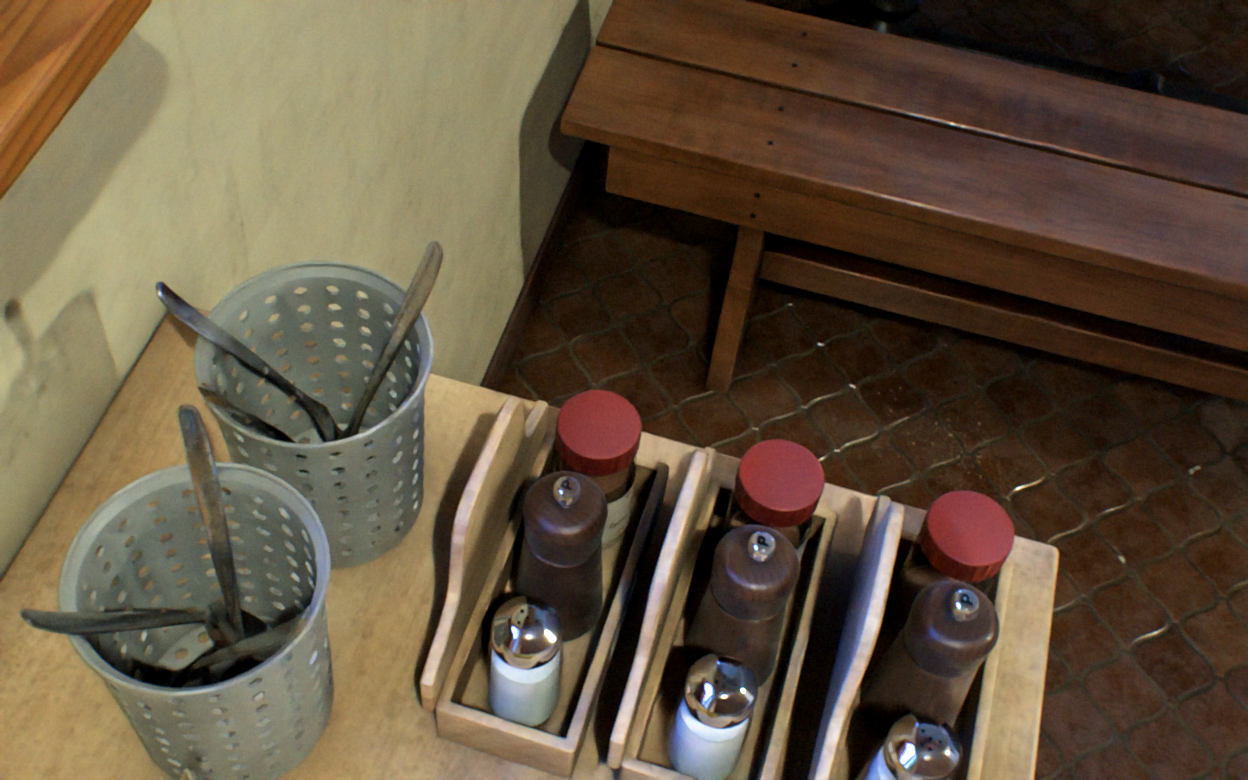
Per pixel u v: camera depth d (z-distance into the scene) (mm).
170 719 632
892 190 1619
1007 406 2013
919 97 1714
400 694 747
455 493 821
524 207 1853
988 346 2076
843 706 666
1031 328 1887
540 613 675
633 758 696
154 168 824
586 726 727
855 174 1631
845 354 2052
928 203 1610
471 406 858
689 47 1744
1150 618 1826
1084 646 1796
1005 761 744
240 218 964
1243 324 1613
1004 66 1755
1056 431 1992
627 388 1995
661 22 1769
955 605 655
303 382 805
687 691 665
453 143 1436
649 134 1651
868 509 830
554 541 684
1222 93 2431
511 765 727
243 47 897
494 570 752
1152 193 1639
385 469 725
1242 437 2003
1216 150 1687
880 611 639
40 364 758
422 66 1268
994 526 709
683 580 755
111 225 792
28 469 775
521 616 673
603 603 778
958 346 2072
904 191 1619
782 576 673
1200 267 1574
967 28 2498
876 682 726
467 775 723
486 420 853
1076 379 2049
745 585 670
